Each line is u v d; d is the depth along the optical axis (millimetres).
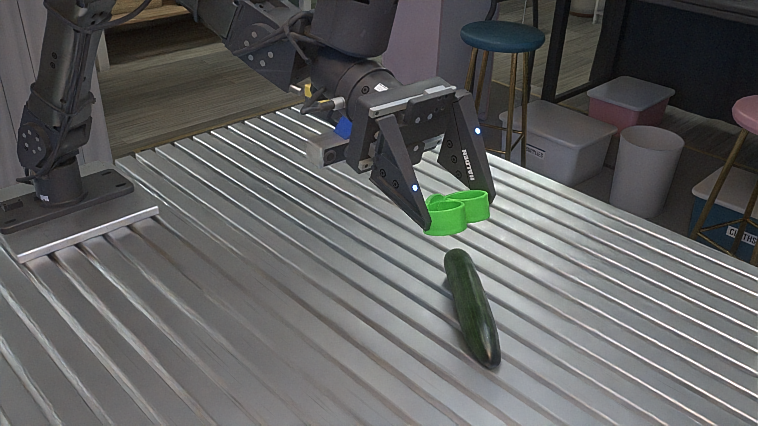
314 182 1097
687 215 2779
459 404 701
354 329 795
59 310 828
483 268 908
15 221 928
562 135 2887
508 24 2708
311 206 1032
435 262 918
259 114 3528
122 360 741
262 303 840
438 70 3138
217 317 807
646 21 3645
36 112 880
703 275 908
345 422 676
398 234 972
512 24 2710
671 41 3568
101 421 684
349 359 753
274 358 750
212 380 736
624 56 3787
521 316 834
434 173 1135
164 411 682
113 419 671
